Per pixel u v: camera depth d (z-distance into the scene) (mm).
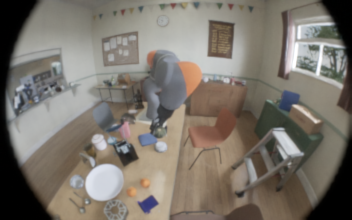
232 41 2151
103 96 3204
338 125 373
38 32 731
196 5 1871
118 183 479
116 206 351
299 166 813
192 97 2365
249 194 857
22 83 1368
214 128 1474
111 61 2650
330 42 397
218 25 2036
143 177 557
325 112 615
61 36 1370
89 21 2059
